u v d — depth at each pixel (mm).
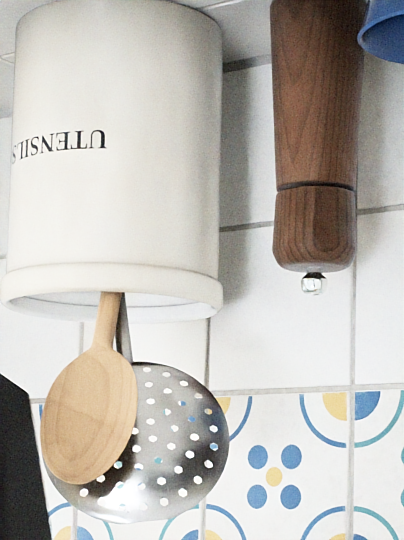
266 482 853
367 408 816
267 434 856
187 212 788
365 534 809
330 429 830
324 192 753
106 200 772
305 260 753
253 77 889
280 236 760
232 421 872
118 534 915
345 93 760
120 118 777
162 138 782
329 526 824
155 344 914
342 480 822
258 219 875
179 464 721
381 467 808
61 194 779
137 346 922
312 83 757
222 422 739
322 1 759
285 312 857
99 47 782
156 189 778
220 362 882
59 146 783
